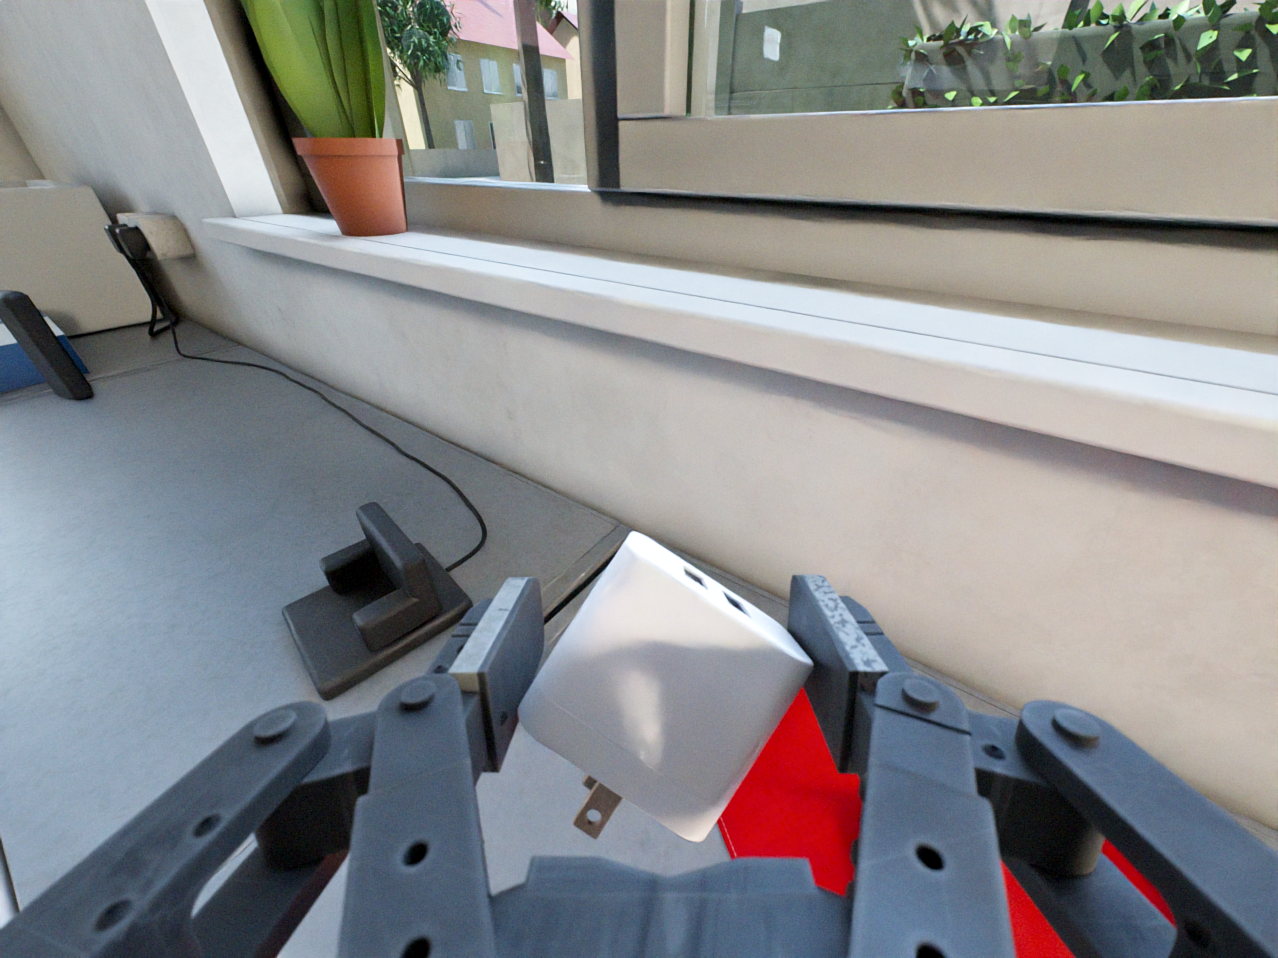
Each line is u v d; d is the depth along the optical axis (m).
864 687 0.082
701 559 0.448
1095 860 0.067
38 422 0.649
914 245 0.331
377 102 0.512
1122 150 0.242
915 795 0.053
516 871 0.246
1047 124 0.253
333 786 0.069
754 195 0.352
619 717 0.094
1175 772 0.289
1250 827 0.264
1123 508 0.244
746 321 0.277
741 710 0.094
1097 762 0.062
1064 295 0.298
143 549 0.444
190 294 0.980
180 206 0.792
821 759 0.290
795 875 0.052
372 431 0.623
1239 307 0.260
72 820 0.265
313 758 0.069
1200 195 0.235
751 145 0.338
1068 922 0.063
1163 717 0.278
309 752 0.069
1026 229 0.294
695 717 0.094
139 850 0.054
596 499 0.499
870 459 0.309
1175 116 0.228
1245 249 0.250
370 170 0.505
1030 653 0.307
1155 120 0.232
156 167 0.775
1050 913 0.065
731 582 0.411
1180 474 0.225
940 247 0.323
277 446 0.598
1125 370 0.215
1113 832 0.056
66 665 0.344
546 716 0.094
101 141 0.868
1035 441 0.253
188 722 0.310
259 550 0.443
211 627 0.371
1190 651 0.256
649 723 0.094
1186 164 0.233
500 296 0.385
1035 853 0.068
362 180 0.506
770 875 0.052
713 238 0.409
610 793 0.102
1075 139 0.250
